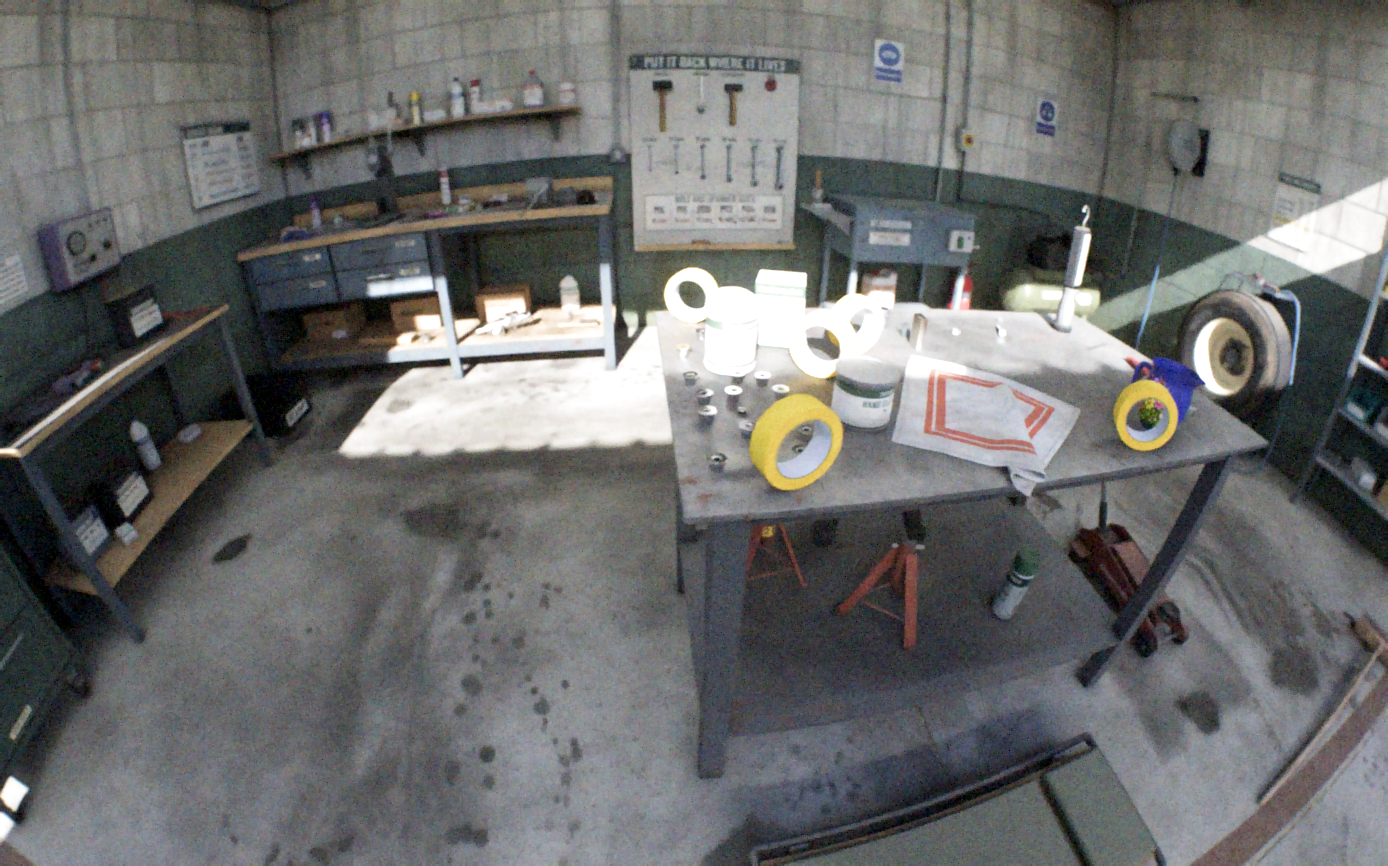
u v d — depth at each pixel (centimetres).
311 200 275.2
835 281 349.7
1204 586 134.6
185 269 196.2
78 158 116.3
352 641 134.3
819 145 304.1
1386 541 111.0
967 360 99.5
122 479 132.4
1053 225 335.7
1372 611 94.8
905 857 77.8
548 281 334.3
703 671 87.1
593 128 290.1
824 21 264.9
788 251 337.3
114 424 152.4
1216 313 203.7
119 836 62.4
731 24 264.5
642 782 105.0
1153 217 274.3
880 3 258.9
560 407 258.9
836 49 274.3
